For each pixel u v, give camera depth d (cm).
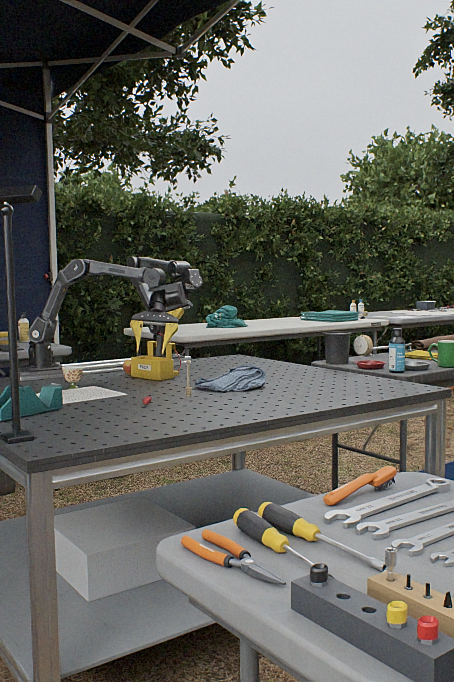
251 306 533.4
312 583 70.0
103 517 209.7
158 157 1783.7
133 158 1724.9
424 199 3402.5
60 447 147.1
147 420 172.7
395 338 243.6
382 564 79.5
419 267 656.7
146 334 423.5
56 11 339.1
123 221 473.2
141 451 151.6
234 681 185.9
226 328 440.3
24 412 177.9
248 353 550.5
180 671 190.6
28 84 404.0
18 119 399.0
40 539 140.7
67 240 452.8
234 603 73.6
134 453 150.6
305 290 570.2
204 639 207.4
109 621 173.1
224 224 526.8
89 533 197.0
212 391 213.1
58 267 450.6
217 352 532.3
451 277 677.7
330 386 219.6
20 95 398.6
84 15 331.8
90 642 163.4
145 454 153.4
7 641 164.3
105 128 1674.7
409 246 657.0
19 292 407.1
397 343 242.6
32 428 165.4
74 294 458.7
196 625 170.8
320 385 221.7
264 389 215.5
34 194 144.6
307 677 64.7
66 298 449.1
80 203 450.5
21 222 404.4
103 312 466.4
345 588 69.3
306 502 103.8
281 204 539.3
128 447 149.5
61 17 345.2
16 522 242.6
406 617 61.8
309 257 576.1
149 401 191.3
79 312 450.7
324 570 69.6
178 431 160.5
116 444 149.1
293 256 570.2
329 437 454.9
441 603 67.2
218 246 525.1
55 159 1518.6
